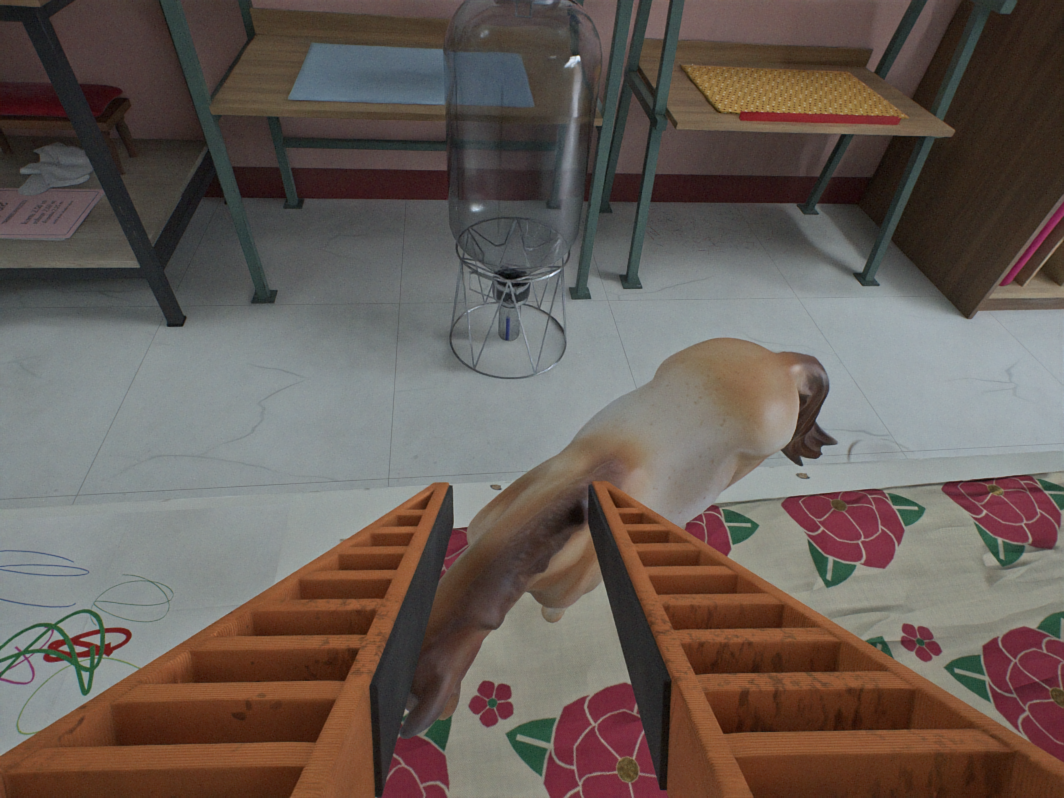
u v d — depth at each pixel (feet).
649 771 0.917
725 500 1.285
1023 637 1.116
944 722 0.231
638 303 5.838
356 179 6.631
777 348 5.522
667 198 7.266
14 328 4.945
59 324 5.018
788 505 1.285
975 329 5.962
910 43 6.288
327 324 5.276
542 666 1.012
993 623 1.130
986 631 1.118
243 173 6.435
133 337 4.979
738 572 0.344
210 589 1.063
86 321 5.068
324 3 5.414
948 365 5.539
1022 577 1.204
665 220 6.995
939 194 6.358
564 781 0.900
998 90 5.645
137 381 4.647
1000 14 5.602
